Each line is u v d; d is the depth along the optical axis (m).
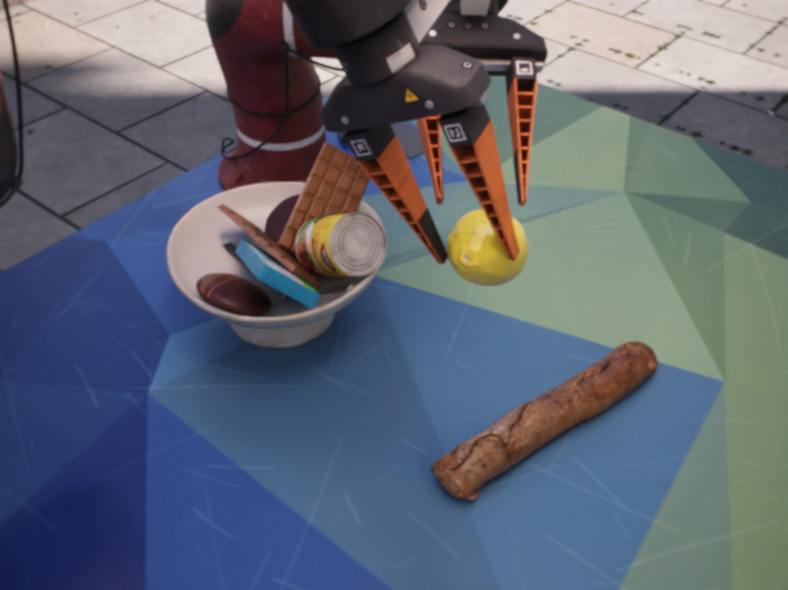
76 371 1.083
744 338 1.158
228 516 0.928
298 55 1.128
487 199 0.640
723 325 1.176
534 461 0.994
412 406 1.052
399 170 0.671
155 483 0.958
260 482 0.962
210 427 1.020
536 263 1.268
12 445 0.993
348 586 0.869
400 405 1.053
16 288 1.198
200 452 0.992
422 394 1.068
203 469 0.974
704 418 1.049
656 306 1.202
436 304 1.194
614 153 1.504
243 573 0.877
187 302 1.185
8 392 1.054
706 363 1.120
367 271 1.053
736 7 4.339
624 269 1.262
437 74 0.575
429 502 0.948
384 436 1.016
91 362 1.095
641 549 0.909
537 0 4.344
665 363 1.118
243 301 1.040
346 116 0.626
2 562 0.880
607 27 4.120
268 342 1.117
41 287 1.201
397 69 0.583
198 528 0.916
